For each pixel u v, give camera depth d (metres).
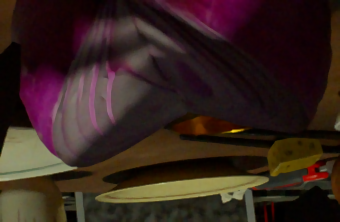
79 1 0.110
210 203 1.694
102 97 0.129
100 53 0.117
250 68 0.116
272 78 0.113
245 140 0.497
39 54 0.118
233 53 0.113
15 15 0.127
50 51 0.115
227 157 0.591
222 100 0.146
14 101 0.088
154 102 0.154
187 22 0.108
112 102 0.133
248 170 0.714
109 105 0.133
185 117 0.260
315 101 0.125
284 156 0.500
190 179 0.559
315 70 0.120
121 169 0.592
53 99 0.118
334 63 0.309
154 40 0.125
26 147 0.399
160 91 0.152
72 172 0.578
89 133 0.138
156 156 0.537
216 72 0.126
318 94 0.125
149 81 0.143
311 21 0.117
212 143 0.503
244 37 0.108
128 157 0.526
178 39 0.118
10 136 0.375
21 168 0.420
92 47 0.114
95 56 0.117
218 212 1.688
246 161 0.635
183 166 0.595
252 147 0.548
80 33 0.110
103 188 0.732
